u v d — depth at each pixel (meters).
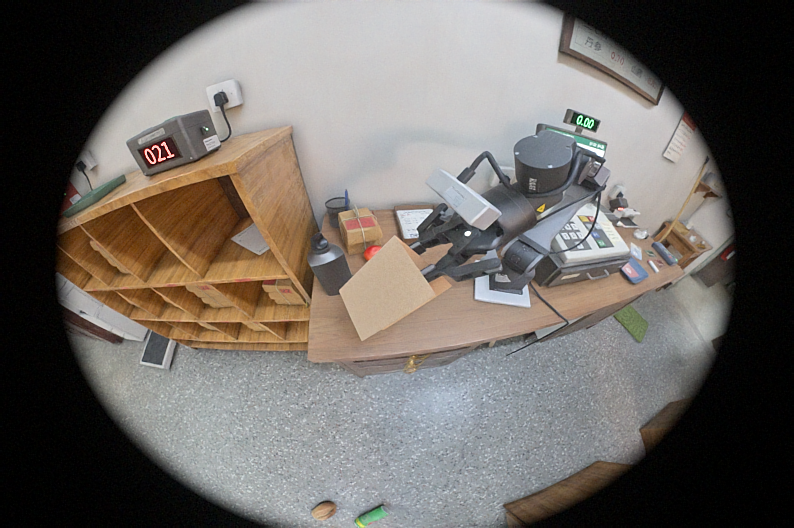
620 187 0.752
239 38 0.235
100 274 0.400
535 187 0.189
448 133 0.575
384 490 0.615
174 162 0.269
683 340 1.011
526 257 0.416
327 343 0.426
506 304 0.497
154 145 0.226
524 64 0.369
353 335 0.443
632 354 1.054
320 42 0.303
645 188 0.795
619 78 0.321
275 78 0.361
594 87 0.391
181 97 0.310
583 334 1.248
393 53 0.355
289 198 0.518
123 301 0.627
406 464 0.734
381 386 1.073
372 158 0.625
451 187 0.191
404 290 0.254
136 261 0.430
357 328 0.305
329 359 0.403
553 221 0.410
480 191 0.782
